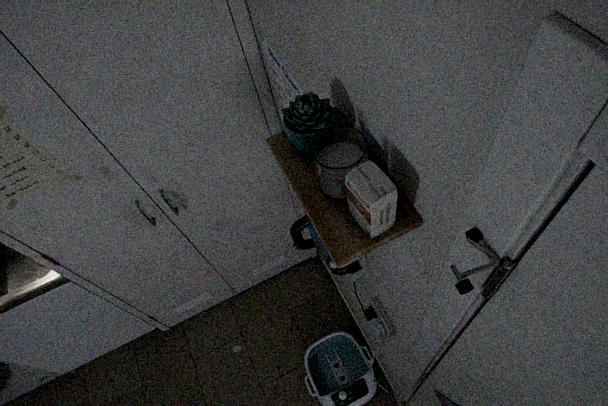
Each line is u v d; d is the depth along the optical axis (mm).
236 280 2241
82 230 1432
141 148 1271
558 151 268
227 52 1145
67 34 933
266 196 1758
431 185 505
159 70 1098
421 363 1000
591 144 241
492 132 343
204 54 1119
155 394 2162
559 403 459
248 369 2158
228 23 1081
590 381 382
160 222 1583
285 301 2324
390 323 1176
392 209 536
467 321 613
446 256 565
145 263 1748
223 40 1112
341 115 710
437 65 375
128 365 2265
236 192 1646
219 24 1072
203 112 1268
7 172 1133
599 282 310
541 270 375
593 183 273
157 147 1295
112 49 1002
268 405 2053
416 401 1475
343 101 679
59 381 2276
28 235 1342
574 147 255
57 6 882
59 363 2087
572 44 223
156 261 1772
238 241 1939
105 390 2212
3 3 837
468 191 426
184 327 2332
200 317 2349
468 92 349
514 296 444
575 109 240
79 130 1131
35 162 1147
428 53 379
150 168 1350
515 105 286
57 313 1745
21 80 965
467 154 395
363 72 544
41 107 1036
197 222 1686
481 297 515
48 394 2248
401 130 514
